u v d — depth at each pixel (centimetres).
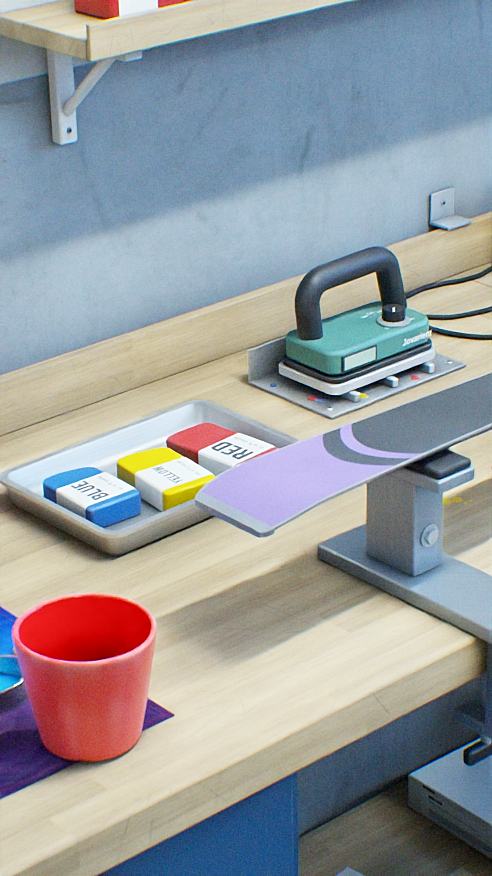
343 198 237.9
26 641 158.1
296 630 174.5
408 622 175.2
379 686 166.1
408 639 172.6
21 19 196.1
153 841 153.8
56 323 215.6
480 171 252.0
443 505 194.8
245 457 198.8
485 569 183.2
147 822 152.7
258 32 221.6
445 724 282.3
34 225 209.8
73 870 149.1
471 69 245.4
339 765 269.7
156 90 214.8
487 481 199.1
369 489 180.0
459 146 248.2
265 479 169.1
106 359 217.8
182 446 202.0
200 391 220.7
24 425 213.2
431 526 178.3
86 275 216.3
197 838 160.4
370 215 241.7
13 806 152.4
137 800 152.6
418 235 248.2
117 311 220.6
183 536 190.5
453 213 250.5
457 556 185.6
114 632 161.2
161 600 179.8
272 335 232.9
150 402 218.4
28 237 209.8
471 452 205.1
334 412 213.8
